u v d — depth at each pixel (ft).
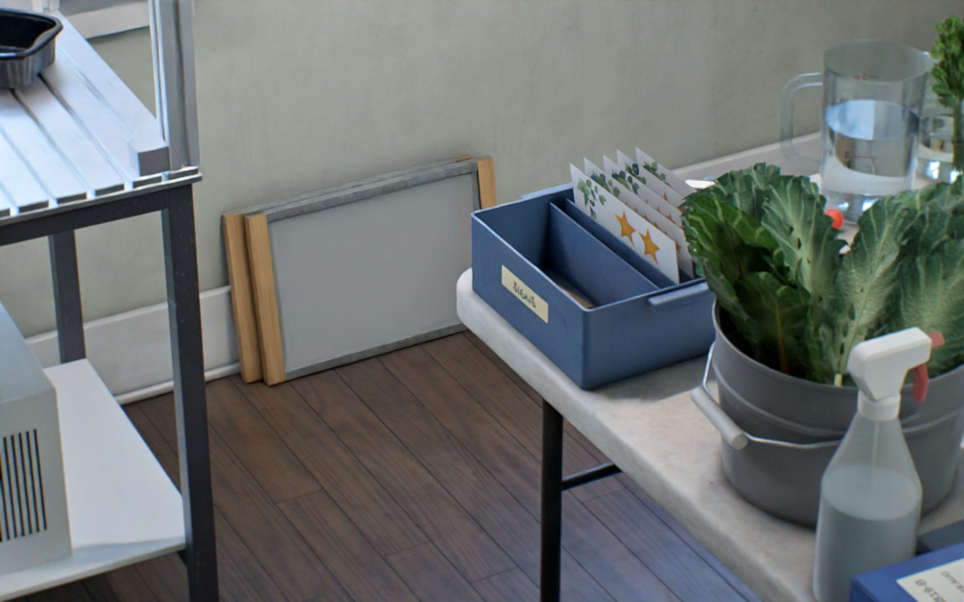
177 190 9.173
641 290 8.161
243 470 11.853
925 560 6.632
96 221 9.063
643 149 13.588
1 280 11.860
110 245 12.091
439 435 12.128
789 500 7.226
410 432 12.157
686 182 9.080
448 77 12.703
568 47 13.019
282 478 11.783
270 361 12.533
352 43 12.312
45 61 9.984
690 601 10.829
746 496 7.375
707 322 8.130
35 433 9.614
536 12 12.814
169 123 8.994
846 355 7.227
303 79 12.254
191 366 9.547
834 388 6.929
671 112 13.578
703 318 8.112
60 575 9.829
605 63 13.193
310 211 12.435
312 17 12.127
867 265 7.235
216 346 12.604
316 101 12.349
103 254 12.092
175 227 9.238
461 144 12.930
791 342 7.062
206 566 10.009
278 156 12.373
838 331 7.271
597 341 7.914
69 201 8.935
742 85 13.760
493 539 11.289
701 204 7.018
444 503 11.569
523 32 12.826
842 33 13.980
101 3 11.428
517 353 8.316
